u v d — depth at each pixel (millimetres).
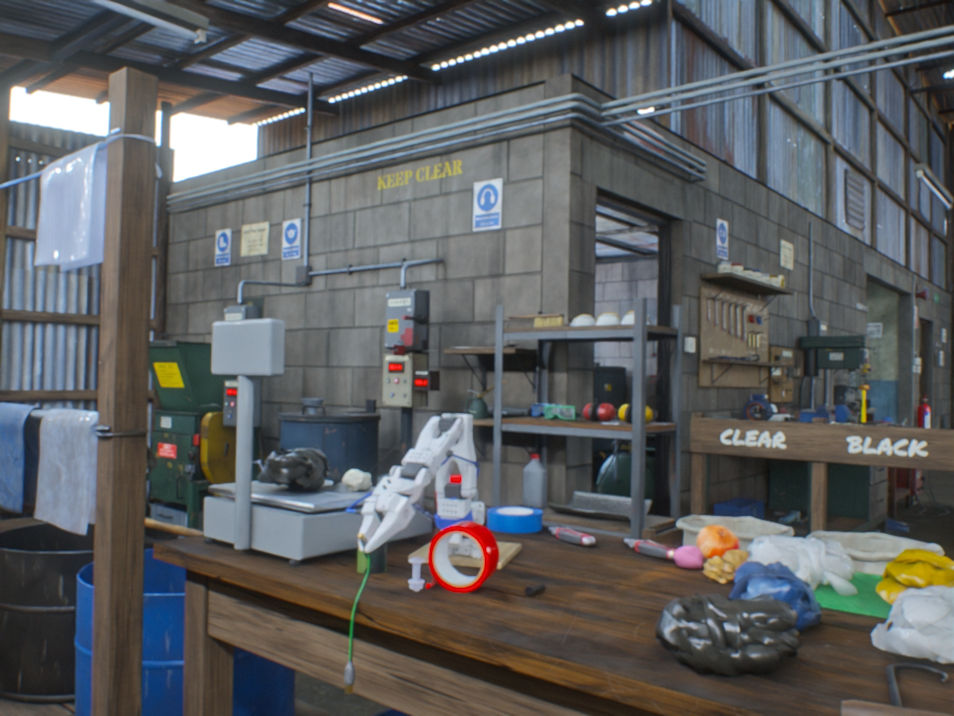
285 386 5124
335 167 4882
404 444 4051
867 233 8538
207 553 1422
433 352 4313
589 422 3319
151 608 1782
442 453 1296
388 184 4574
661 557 1443
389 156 4419
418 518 1555
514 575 1311
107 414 1532
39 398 5367
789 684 847
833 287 7242
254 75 5657
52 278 5487
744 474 5528
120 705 1521
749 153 5834
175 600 1788
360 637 1203
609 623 1057
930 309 10986
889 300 10225
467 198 4193
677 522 3019
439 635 1038
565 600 1166
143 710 1776
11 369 5289
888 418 7108
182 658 1789
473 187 4171
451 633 1025
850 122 8042
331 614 1177
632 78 4703
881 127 9107
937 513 6963
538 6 4659
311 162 4860
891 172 9510
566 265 3784
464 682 1071
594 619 1074
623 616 1091
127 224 1537
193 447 4549
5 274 5250
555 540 1603
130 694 1536
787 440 3000
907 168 10051
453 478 1825
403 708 1141
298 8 4397
